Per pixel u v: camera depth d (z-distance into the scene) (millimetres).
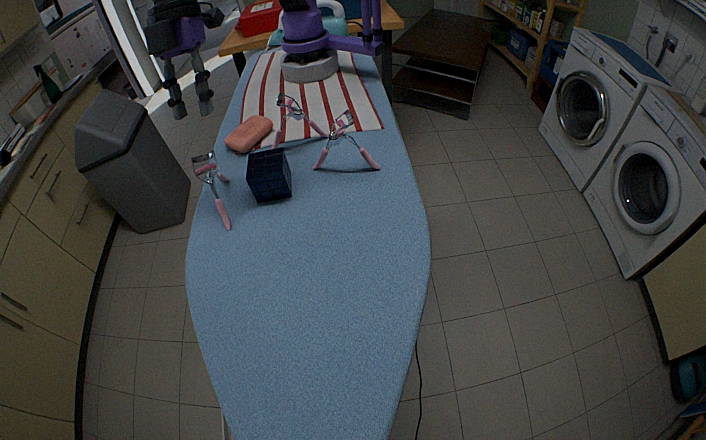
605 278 1143
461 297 1206
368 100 586
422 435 898
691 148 592
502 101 2019
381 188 448
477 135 1792
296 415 276
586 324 1036
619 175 1069
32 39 901
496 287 1212
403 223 408
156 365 1096
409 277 362
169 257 1442
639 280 1073
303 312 347
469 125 1855
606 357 922
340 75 662
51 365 783
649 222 892
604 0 1152
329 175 472
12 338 591
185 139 2059
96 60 2919
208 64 2935
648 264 969
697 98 614
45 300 864
